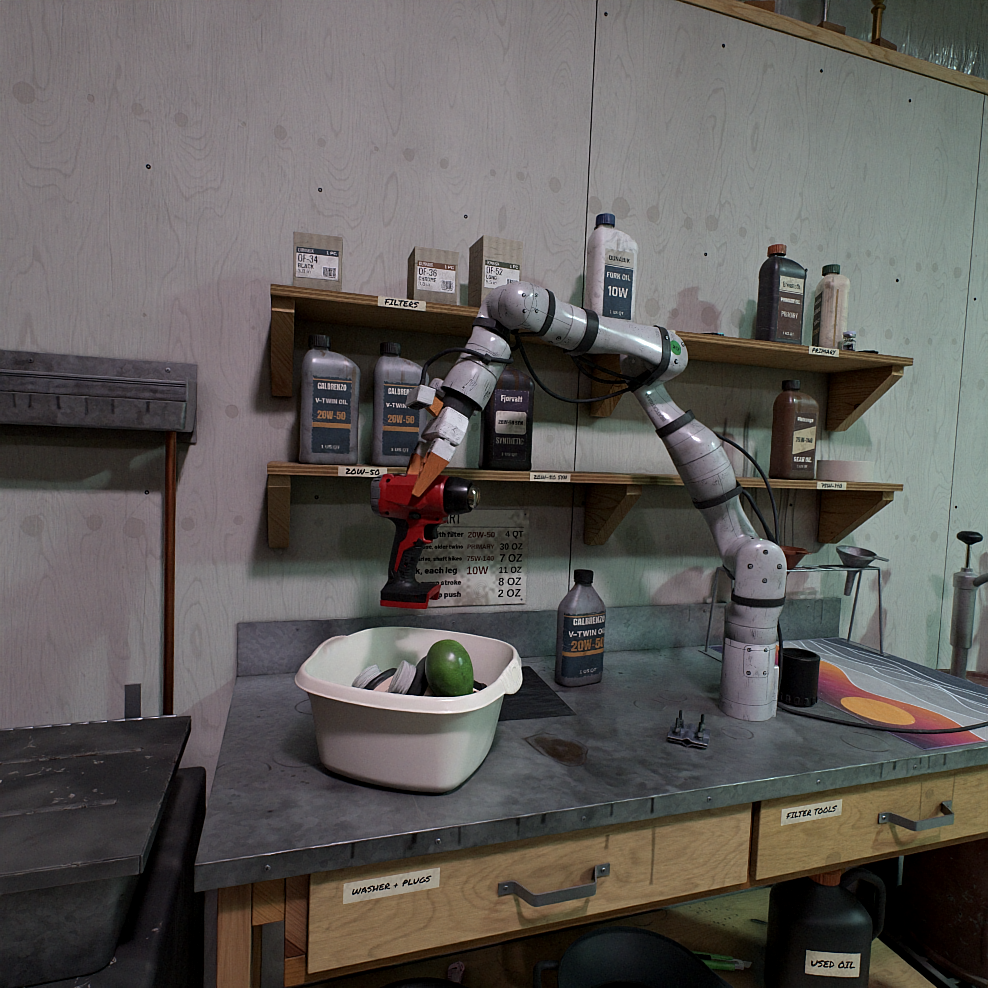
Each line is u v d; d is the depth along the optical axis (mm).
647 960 1389
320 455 1128
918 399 1785
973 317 1829
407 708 800
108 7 1124
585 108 1415
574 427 1461
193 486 1220
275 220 1233
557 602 1478
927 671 1470
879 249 1704
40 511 1145
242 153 1207
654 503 1542
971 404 1851
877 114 1671
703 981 1304
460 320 1193
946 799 1082
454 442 909
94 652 1187
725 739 1066
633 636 1541
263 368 1245
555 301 988
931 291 1772
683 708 1193
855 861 1048
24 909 688
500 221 1373
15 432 1119
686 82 1490
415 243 1319
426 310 1129
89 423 1052
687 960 1344
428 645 1106
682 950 1359
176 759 917
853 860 1046
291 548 1284
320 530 1300
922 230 1746
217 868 703
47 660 1164
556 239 1415
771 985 1356
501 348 958
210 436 1223
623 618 1529
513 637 1443
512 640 1443
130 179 1152
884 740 1088
